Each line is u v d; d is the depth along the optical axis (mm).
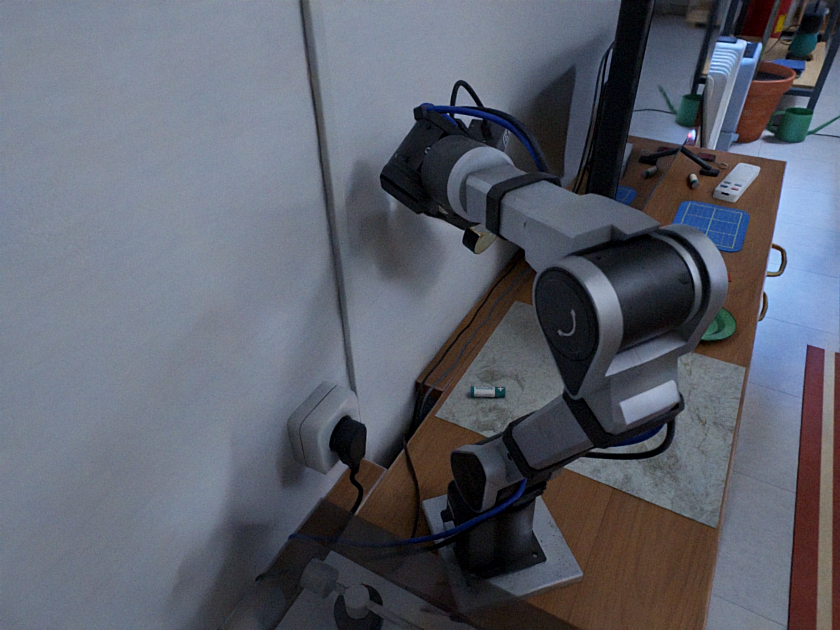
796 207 2397
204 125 409
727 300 1012
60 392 370
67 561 413
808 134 2910
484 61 781
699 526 682
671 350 362
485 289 1056
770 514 1320
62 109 324
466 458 551
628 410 358
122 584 466
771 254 2134
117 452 423
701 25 1083
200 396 482
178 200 408
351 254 624
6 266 321
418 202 524
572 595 622
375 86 577
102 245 367
